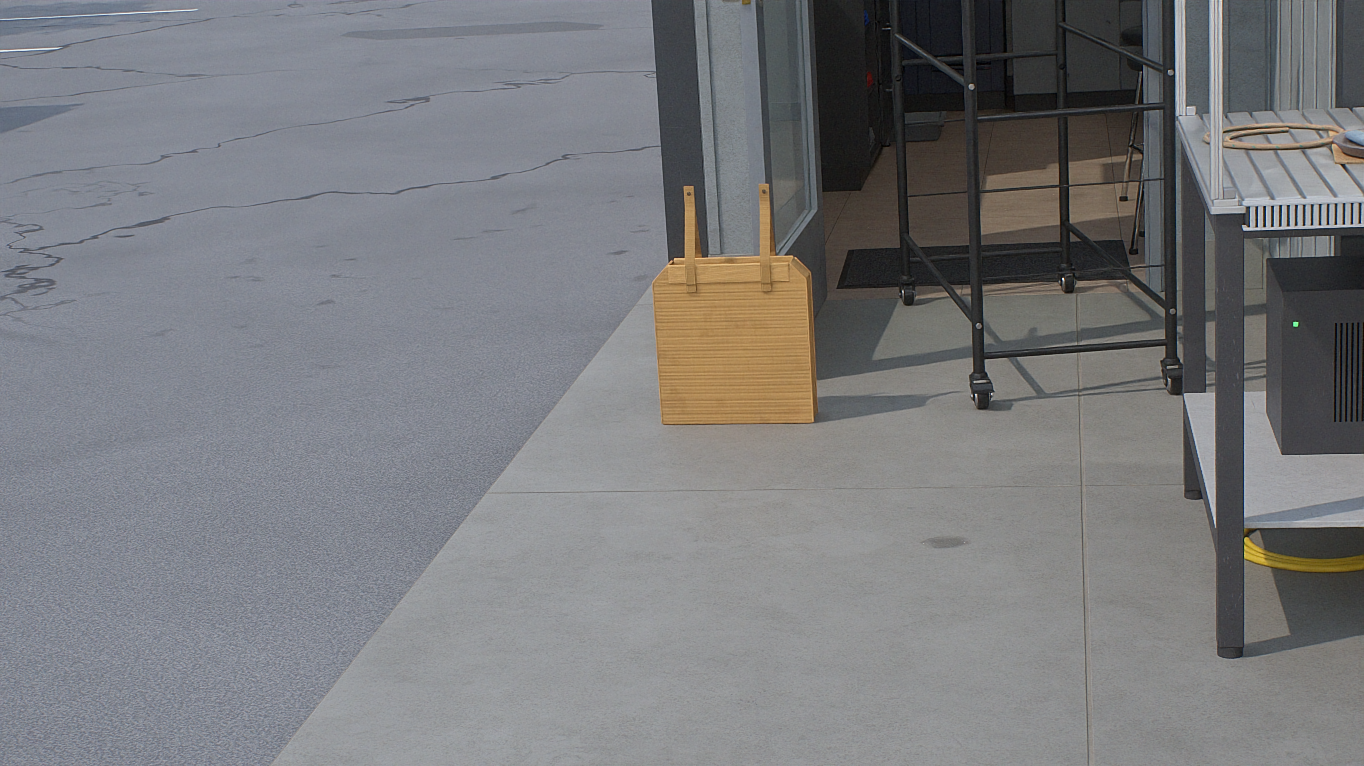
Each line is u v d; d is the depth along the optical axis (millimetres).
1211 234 6655
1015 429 5409
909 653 4070
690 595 4435
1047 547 4576
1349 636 4017
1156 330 6261
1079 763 3576
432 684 4071
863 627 4209
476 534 4891
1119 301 6626
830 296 6933
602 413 5785
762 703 3891
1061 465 5107
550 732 3827
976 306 5552
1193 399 4702
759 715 3841
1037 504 4847
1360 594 4212
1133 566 4436
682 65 6768
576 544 4783
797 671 4021
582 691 3994
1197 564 4424
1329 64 4849
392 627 4367
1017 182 8641
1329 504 3993
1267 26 6319
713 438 5498
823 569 4533
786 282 5488
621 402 5878
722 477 5182
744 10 5692
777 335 5524
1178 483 4926
